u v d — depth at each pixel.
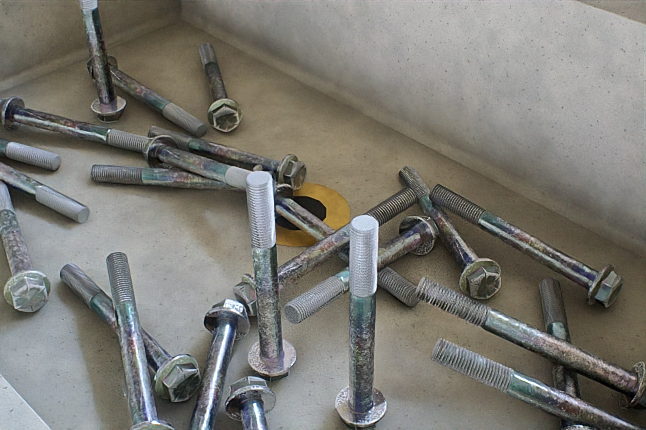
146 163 0.604
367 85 0.644
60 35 0.706
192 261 0.525
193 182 0.567
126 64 0.713
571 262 0.490
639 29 0.467
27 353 0.469
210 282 0.510
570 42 0.501
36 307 0.488
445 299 0.433
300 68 0.693
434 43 0.577
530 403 0.402
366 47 0.627
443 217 0.529
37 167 0.603
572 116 0.523
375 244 0.359
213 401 0.425
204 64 0.690
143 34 0.754
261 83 0.687
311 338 0.474
